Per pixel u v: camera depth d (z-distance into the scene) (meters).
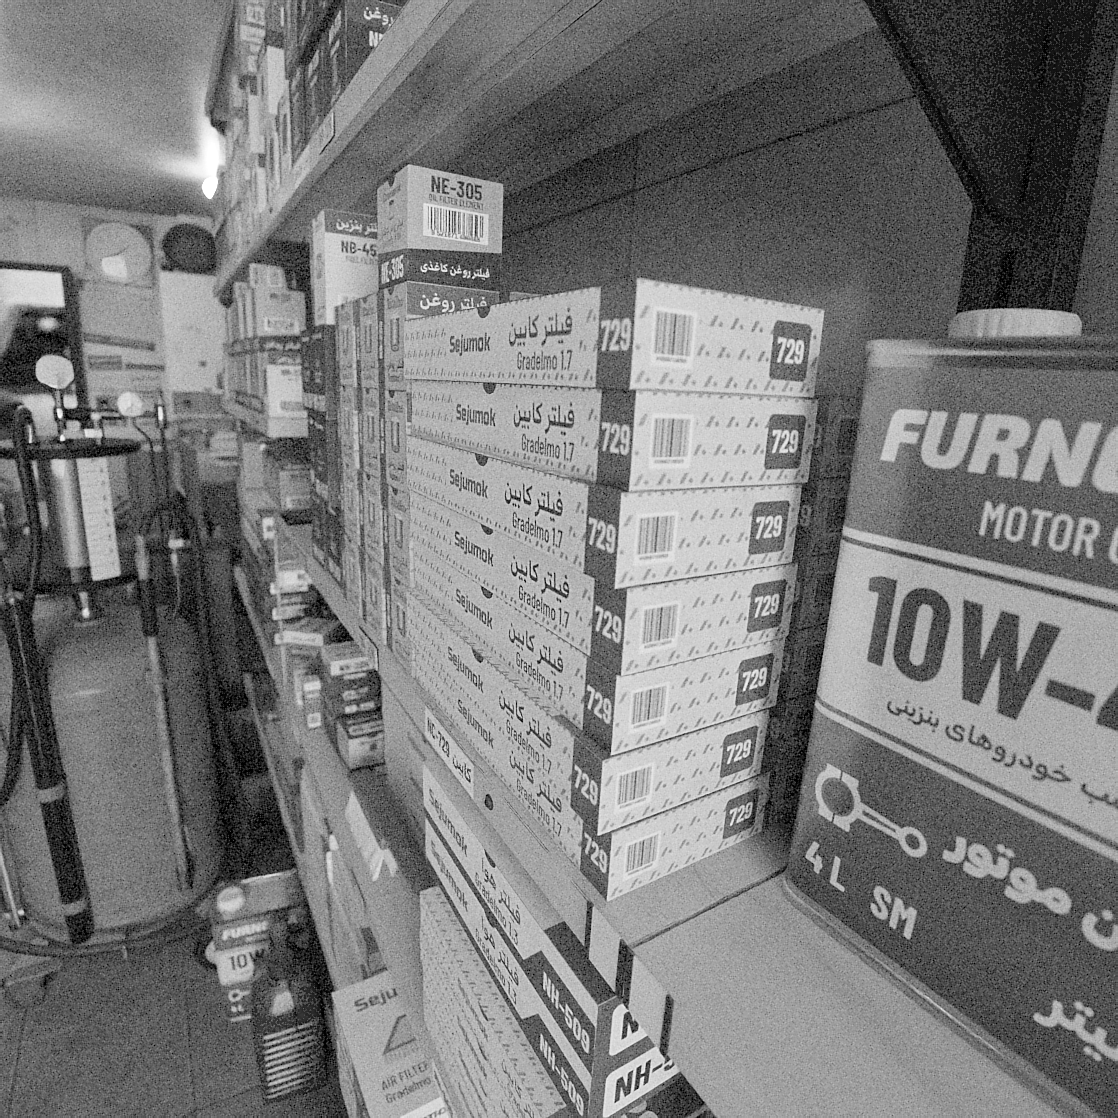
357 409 0.603
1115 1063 0.198
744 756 0.334
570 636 0.305
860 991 0.261
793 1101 0.217
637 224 0.583
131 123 2.045
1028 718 0.214
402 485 0.495
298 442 1.117
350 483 0.639
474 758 0.418
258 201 1.027
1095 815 0.199
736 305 0.259
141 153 2.340
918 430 0.236
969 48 0.257
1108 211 0.292
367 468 0.584
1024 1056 0.222
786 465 0.297
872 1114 0.213
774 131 0.448
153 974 1.371
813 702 0.357
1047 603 0.206
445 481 0.411
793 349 0.282
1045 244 0.294
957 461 0.225
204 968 1.397
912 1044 0.239
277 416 1.111
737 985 0.263
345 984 1.026
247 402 1.360
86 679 1.155
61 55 1.578
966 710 0.231
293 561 1.197
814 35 0.381
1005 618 0.217
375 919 0.730
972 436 0.220
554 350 0.285
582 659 0.299
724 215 0.494
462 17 0.414
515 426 0.331
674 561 0.275
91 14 1.387
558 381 0.285
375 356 0.530
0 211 2.971
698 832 0.328
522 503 0.323
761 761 0.343
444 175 0.445
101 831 1.215
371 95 0.475
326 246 0.639
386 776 0.968
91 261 3.170
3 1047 1.181
